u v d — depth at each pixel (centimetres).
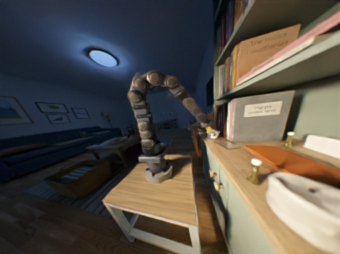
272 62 19.3
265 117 32.9
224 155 28.8
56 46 107.9
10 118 143.9
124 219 36.4
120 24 91.4
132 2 75.3
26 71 146.5
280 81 25.6
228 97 47.3
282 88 37.9
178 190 31.3
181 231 42.5
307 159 20.2
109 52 126.2
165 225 45.5
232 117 36.9
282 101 30.0
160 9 82.4
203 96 205.0
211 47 118.5
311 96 30.1
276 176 13.1
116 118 361.3
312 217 8.9
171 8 82.6
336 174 15.4
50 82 189.3
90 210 57.8
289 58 16.7
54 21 82.6
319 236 8.9
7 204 70.5
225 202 28.2
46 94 185.1
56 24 85.1
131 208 27.0
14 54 112.5
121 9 79.2
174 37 113.6
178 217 23.1
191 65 184.2
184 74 222.1
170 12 85.7
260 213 12.2
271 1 21.1
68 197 70.3
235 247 26.1
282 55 17.6
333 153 22.2
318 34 12.8
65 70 155.1
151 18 89.0
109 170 90.0
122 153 100.6
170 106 364.8
